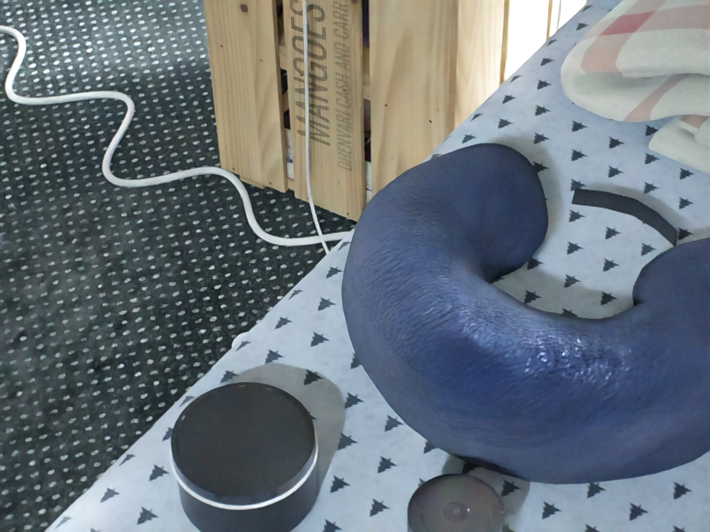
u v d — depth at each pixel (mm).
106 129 1949
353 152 1714
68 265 1775
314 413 994
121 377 1652
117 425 1605
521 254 1033
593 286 1074
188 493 904
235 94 1758
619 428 884
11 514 1525
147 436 989
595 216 1124
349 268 977
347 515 938
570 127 1194
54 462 1571
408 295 928
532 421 884
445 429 916
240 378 1016
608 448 892
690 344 896
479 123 1202
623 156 1171
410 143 1656
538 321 904
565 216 1124
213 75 1757
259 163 1816
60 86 2013
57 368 1662
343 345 1035
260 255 1782
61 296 1740
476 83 1615
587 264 1089
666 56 1102
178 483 917
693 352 894
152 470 963
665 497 944
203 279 1755
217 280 1754
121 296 1738
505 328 899
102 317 1716
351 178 1745
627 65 1128
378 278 945
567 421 880
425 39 1545
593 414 880
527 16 1681
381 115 1651
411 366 912
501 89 1239
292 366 1022
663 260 976
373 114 1657
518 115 1205
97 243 1800
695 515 934
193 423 920
